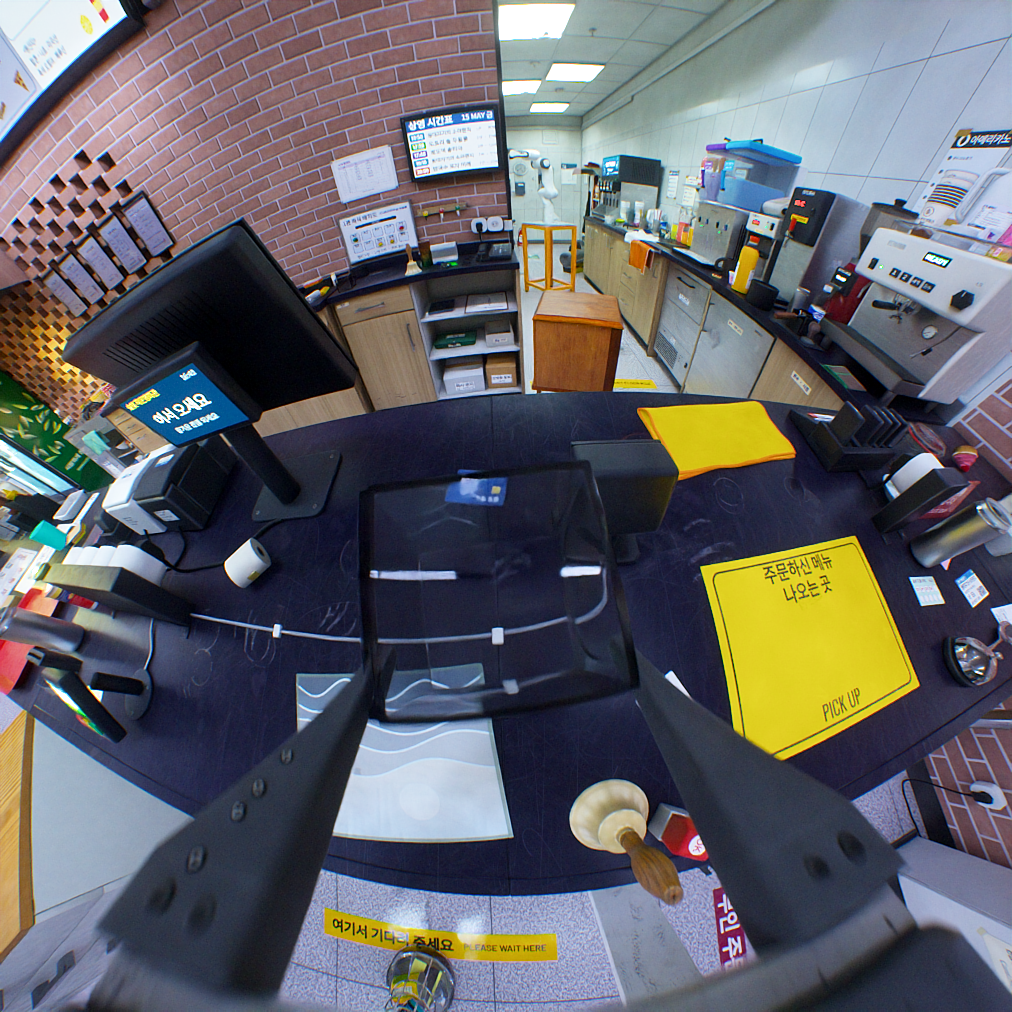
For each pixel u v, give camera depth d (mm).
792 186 744
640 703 78
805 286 821
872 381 640
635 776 237
